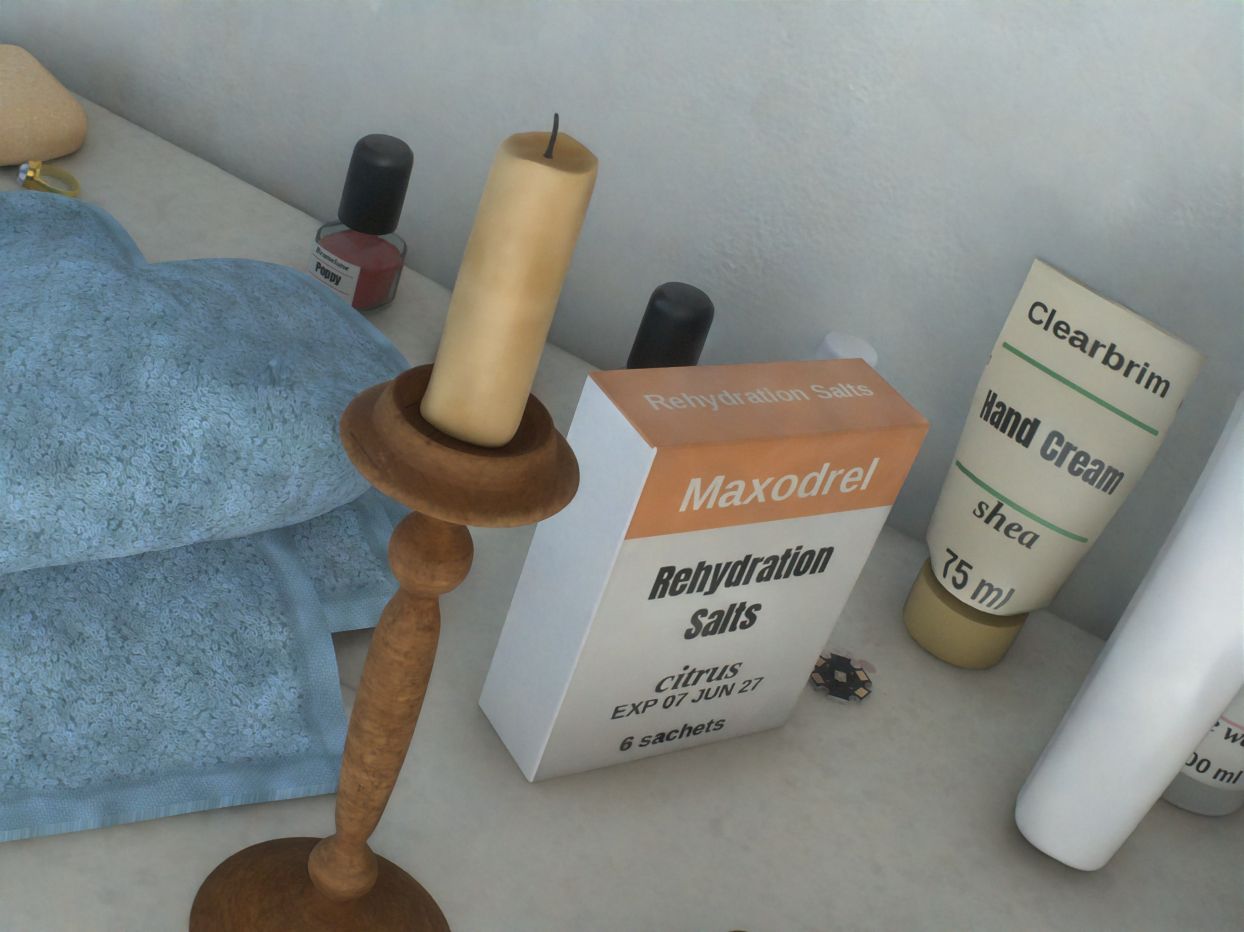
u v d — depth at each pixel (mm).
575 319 594
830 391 381
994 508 470
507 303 236
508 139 234
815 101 520
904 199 519
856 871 398
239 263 485
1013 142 495
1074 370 449
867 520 395
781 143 531
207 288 453
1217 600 381
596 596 358
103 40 646
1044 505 462
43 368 348
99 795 337
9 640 339
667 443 338
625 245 573
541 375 558
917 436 383
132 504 347
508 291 235
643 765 408
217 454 356
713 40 527
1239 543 376
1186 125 467
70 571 358
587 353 597
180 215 576
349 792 298
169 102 642
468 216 598
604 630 365
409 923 329
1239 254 474
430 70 581
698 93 537
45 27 659
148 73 642
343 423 255
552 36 553
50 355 352
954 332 529
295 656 379
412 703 285
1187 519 392
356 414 256
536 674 382
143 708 354
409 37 579
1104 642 524
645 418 344
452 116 584
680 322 497
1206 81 459
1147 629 393
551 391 551
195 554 380
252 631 375
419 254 615
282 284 488
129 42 640
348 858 309
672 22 531
